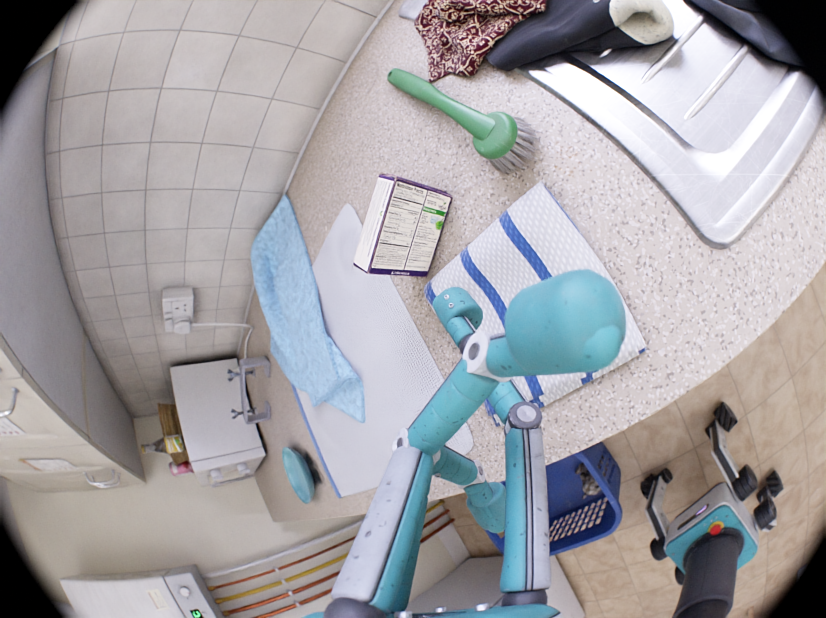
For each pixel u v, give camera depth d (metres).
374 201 0.261
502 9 0.183
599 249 0.199
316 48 0.354
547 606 0.059
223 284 0.717
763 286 0.107
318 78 0.408
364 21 0.340
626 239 0.183
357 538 0.074
